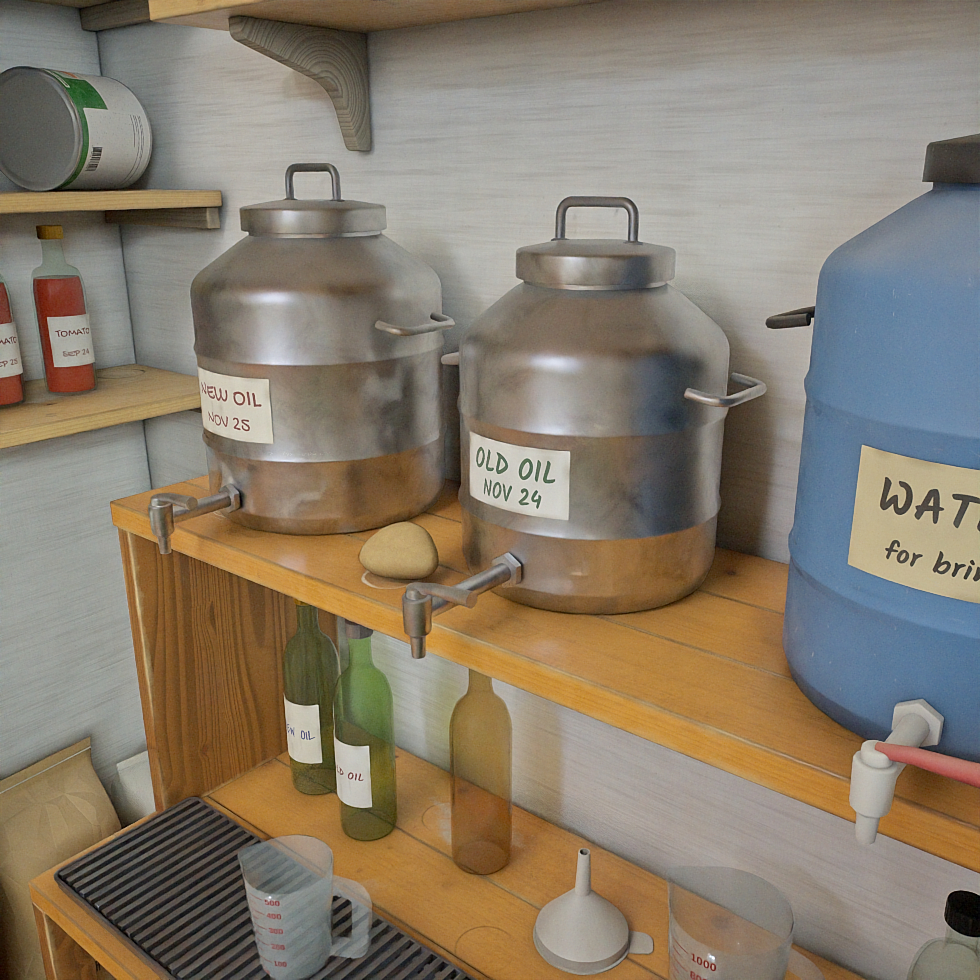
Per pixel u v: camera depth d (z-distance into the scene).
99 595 1.668
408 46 1.105
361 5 0.949
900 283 0.557
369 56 1.146
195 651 1.234
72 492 1.592
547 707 1.225
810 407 0.660
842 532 0.623
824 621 0.651
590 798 1.216
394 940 1.026
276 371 0.953
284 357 0.947
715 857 1.113
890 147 0.809
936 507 0.564
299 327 0.938
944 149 0.587
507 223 1.078
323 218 0.964
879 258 0.579
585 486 0.785
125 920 1.047
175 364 1.568
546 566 0.815
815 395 0.640
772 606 0.846
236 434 0.992
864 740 0.646
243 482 1.008
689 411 0.787
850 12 0.803
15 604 1.555
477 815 1.254
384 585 0.893
